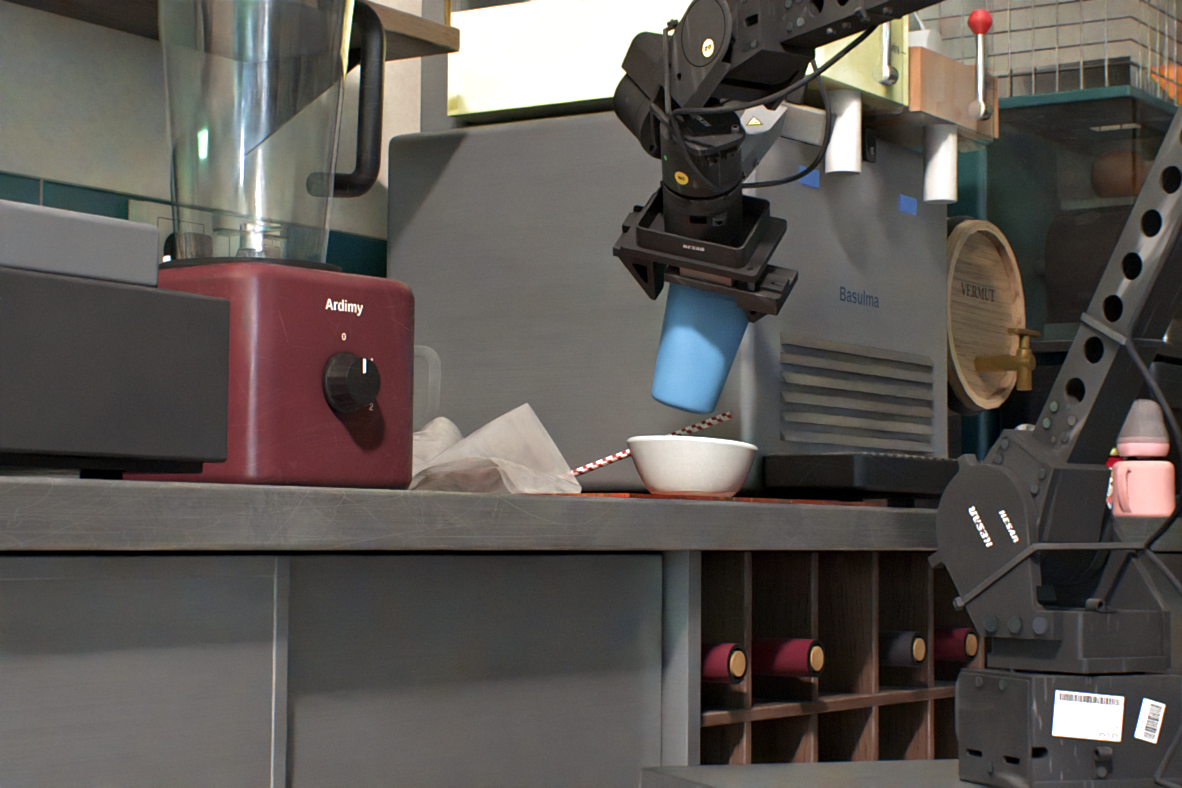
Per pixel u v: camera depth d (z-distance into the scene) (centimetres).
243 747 126.4
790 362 203.5
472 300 215.4
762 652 179.6
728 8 157.7
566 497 148.3
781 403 203.0
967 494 136.9
